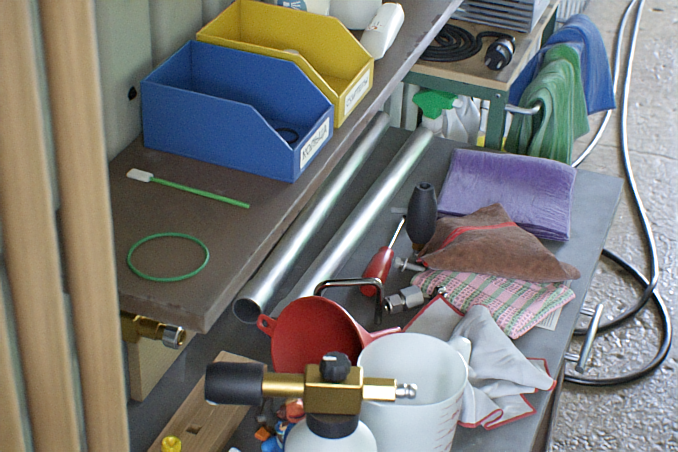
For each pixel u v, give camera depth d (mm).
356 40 1277
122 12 1117
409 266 1563
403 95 2220
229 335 1446
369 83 1288
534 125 2061
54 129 607
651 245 3116
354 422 1039
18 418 608
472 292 1510
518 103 2160
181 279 993
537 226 1652
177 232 1052
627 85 3890
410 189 1744
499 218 1633
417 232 1557
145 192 1104
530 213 1675
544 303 1490
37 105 552
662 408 2617
